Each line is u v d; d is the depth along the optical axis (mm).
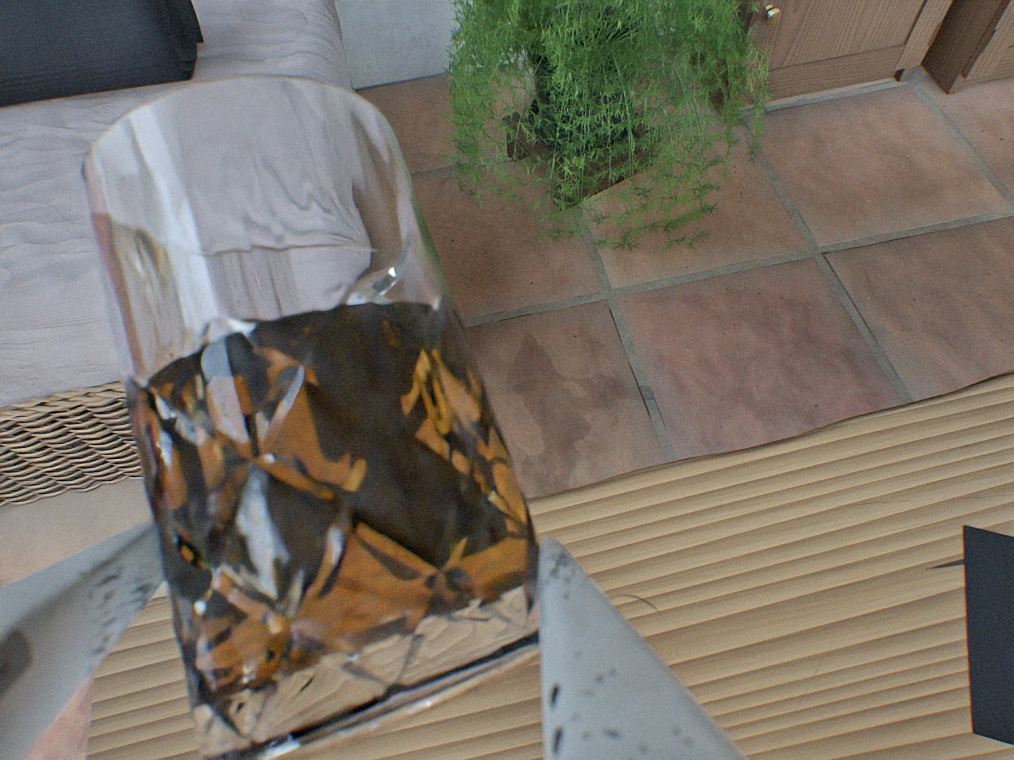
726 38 1264
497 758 481
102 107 1037
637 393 1242
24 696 118
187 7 1059
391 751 487
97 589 138
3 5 939
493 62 1188
